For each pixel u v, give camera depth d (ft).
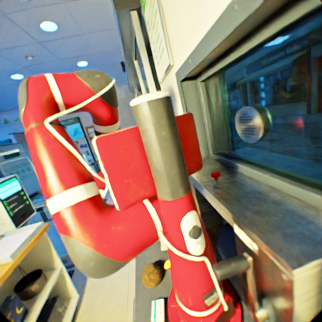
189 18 1.462
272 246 0.843
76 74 1.326
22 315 3.190
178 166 1.033
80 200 1.070
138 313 1.584
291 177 1.250
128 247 1.079
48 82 1.210
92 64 10.814
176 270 1.252
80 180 1.117
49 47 7.786
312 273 0.732
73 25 6.695
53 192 1.045
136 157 1.055
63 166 1.087
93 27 7.123
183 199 1.080
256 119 1.358
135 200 1.083
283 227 0.940
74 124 17.894
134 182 1.062
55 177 1.056
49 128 1.098
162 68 2.787
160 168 1.020
